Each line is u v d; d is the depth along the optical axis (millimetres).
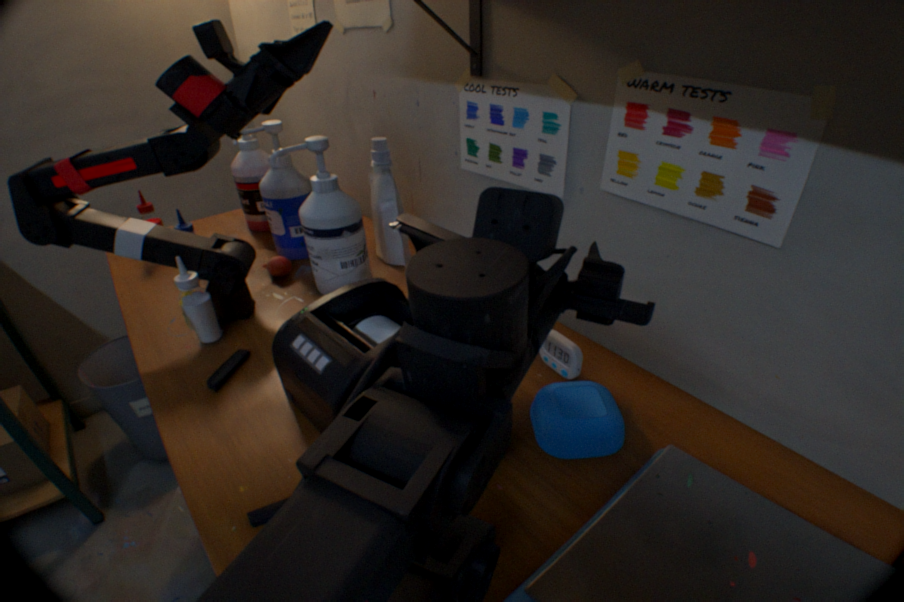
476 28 643
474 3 626
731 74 422
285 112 1334
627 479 472
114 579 1090
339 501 189
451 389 239
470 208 824
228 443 520
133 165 584
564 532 422
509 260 237
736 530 348
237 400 583
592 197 610
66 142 1272
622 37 491
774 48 383
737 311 512
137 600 1045
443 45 715
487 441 220
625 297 632
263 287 833
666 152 505
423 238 537
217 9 1370
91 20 1172
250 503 451
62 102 1220
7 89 1108
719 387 567
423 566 272
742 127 433
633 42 484
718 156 462
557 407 511
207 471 484
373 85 914
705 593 305
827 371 453
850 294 411
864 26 322
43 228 590
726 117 441
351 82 976
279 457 504
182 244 662
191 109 557
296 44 534
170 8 1288
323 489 194
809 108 381
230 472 484
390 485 190
